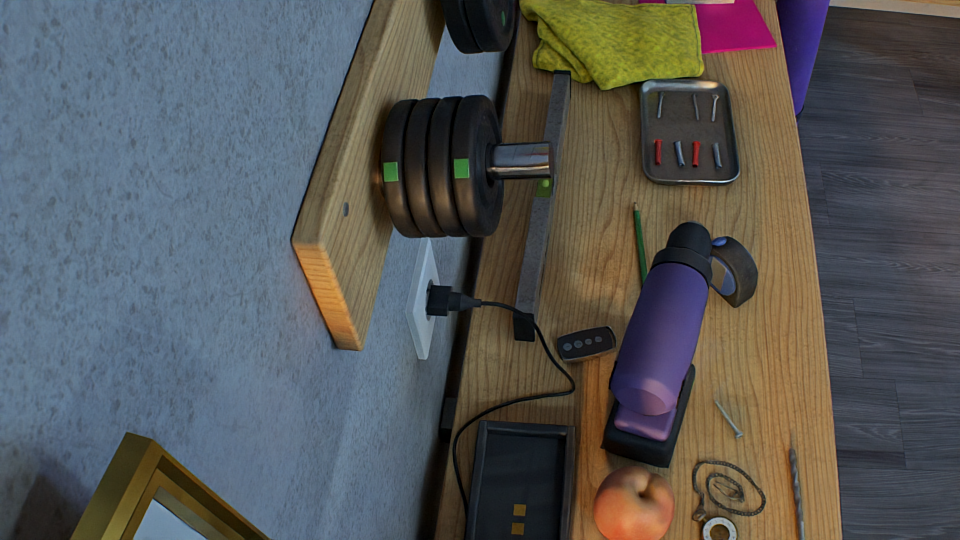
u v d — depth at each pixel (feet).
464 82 3.185
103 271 0.919
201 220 1.157
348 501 1.961
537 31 4.144
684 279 2.398
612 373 2.313
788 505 2.686
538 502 2.743
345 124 1.660
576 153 3.706
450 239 3.096
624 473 2.569
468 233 1.823
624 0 4.344
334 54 1.673
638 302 2.429
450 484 2.848
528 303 3.063
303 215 1.526
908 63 6.838
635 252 3.360
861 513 4.613
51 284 0.821
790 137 3.665
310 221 1.516
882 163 6.178
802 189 3.481
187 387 1.140
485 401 3.026
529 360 3.111
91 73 0.862
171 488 0.750
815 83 6.755
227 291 1.257
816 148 6.319
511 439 2.887
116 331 0.952
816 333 3.064
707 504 2.721
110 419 0.945
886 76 6.755
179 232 1.095
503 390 3.046
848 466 4.794
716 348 3.069
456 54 2.986
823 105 6.594
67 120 0.828
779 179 3.524
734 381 2.981
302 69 1.504
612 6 4.256
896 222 5.833
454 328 3.295
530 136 3.791
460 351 3.472
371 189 1.787
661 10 4.225
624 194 3.543
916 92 6.617
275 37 1.367
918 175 6.079
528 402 3.009
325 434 1.768
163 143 1.035
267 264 1.408
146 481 0.710
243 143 1.278
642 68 3.851
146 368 1.026
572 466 2.768
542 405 2.997
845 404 5.037
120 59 0.917
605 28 4.017
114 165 0.926
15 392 0.767
